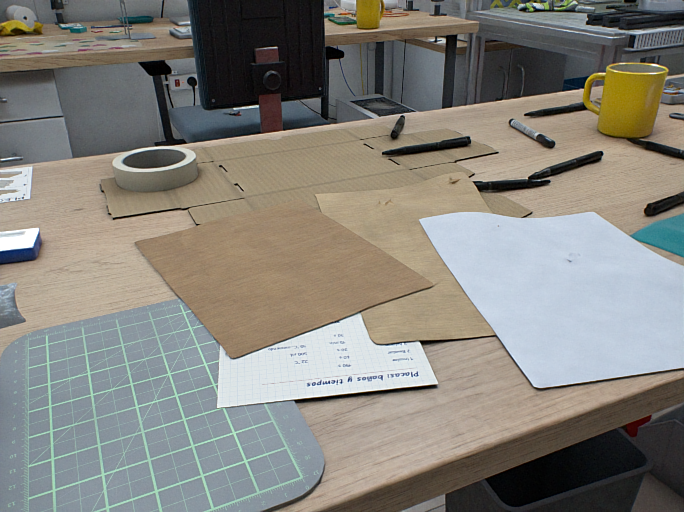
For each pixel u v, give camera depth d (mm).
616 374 433
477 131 966
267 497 343
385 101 2595
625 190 739
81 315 515
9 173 822
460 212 645
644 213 673
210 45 1761
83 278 570
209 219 677
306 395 416
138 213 694
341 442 382
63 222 682
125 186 757
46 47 1778
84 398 419
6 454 376
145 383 431
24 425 397
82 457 372
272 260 585
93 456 372
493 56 2534
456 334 478
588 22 1867
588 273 546
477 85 2366
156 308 517
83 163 857
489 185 734
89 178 804
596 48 1799
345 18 2235
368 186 757
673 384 434
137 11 2372
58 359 458
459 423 395
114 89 2451
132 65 2442
